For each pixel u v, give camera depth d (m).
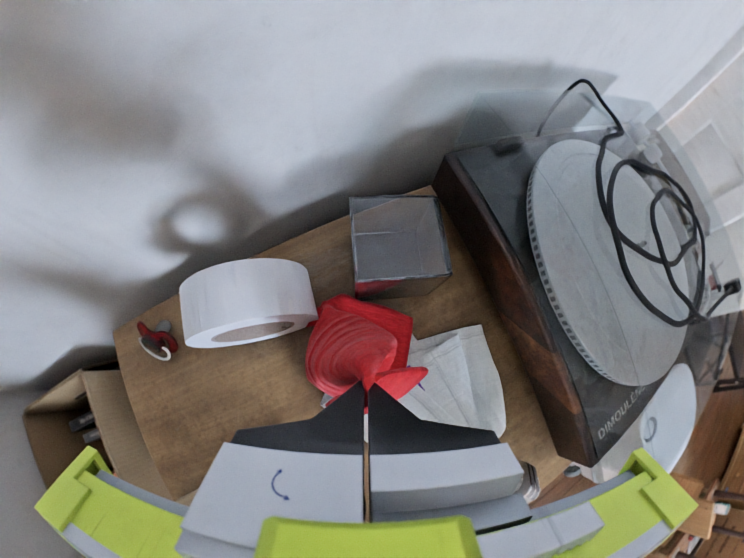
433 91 0.226
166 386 0.230
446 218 0.319
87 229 0.146
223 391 0.239
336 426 0.075
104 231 0.162
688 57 0.228
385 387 0.130
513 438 0.259
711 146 0.424
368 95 0.201
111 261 0.196
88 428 0.330
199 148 0.165
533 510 0.052
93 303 0.222
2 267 0.083
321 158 0.253
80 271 0.172
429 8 0.134
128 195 0.154
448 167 0.251
